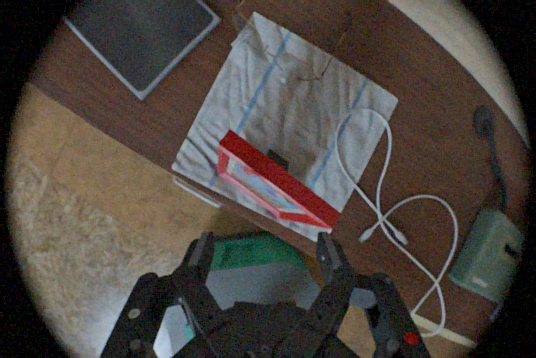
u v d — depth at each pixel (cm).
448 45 34.6
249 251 79.9
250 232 90.7
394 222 37.5
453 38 32.6
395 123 35.8
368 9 33.7
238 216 91.8
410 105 35.8
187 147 33.4
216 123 33.4
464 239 39.2
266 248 75.3
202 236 16.0
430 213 37.9
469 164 37.8
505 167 38.7
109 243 88.3
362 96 34.9
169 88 32.5
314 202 19.5
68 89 31.0
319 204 19.6
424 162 36.9
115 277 89.8
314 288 65.4
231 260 73.9
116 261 89.3
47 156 82.7
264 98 33.6
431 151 36.9
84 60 30.8
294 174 35.1
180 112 32.9
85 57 30.8
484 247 34.8
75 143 83.4
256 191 31.6
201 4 30.8
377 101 35.1
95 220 87.0
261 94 33.5
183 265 13.2
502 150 38.3
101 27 29.8
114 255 89.0
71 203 85.4
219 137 33.7
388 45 34.5
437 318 40.5
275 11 32.6
